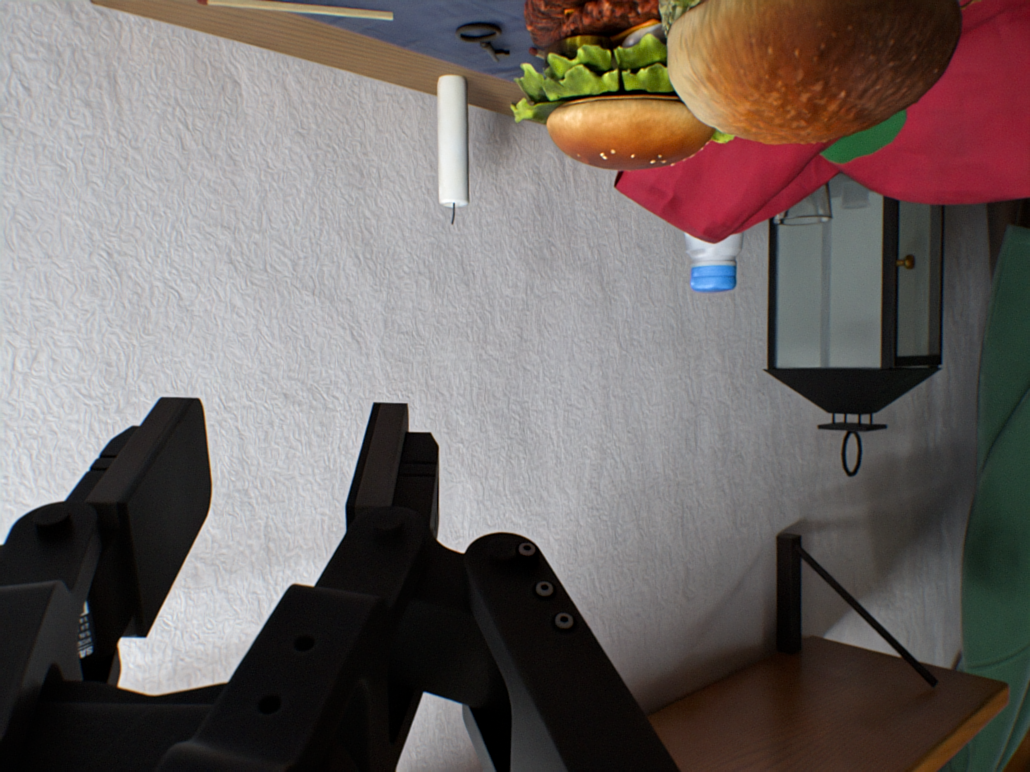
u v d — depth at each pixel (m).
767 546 0.982
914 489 1.277
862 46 0.273
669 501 0.847
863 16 0.267
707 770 0.711
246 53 0.525
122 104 0.475
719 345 0.903
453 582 0.131
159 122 0.490
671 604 0.853
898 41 0.273
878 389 0.856
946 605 1.380
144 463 0.148
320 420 0.566
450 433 0.645
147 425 0.159
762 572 0.975
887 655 0.977
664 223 0.829
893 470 1.222
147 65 0.484
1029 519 1.179
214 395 0.516
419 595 0.128
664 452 0.839
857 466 0.934
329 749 0.100
